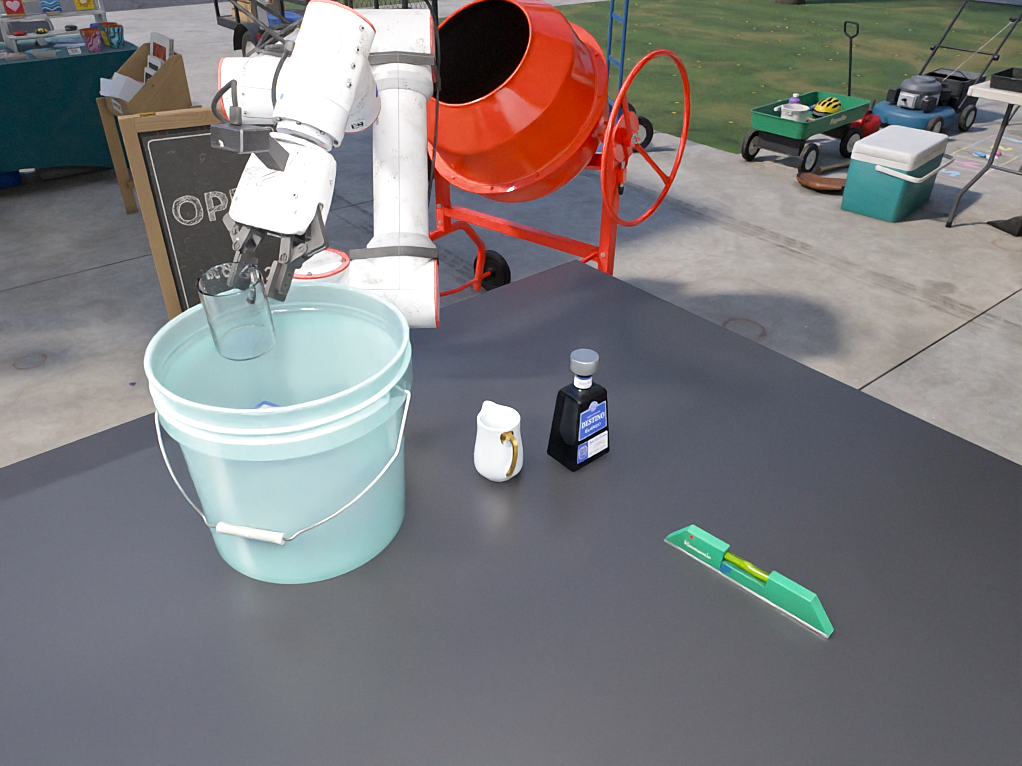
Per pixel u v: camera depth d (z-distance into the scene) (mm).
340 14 841
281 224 836
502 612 940
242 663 877
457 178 2502
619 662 881
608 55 5306
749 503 1107
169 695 842
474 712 827
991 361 3022
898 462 1187
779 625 926
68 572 990
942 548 1034
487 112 2218
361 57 867
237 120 780
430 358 1437
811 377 1389
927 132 4397
